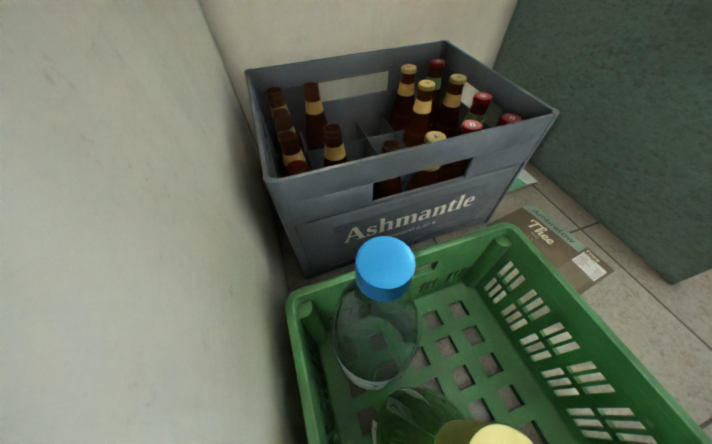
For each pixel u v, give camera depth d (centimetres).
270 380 21.5
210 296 15.1
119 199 9.9
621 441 25.8
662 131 40.8
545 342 31.9
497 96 42.6
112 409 7.2
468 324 40.1
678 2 35.8
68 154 8.2
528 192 58.8
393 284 12.1
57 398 6.0
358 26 50.4
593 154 50.9
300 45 49.5
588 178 53.0
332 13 47.3
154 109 14.9
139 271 9.9
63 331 6.5
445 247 30.4
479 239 31.8
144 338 9.2
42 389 5.8
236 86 51.1
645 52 40.2
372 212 37.0
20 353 5.6
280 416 21.4
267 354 22.8
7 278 5.7
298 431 25.6
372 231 41.0
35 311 6.1
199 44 31.5
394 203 37.2
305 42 49.4
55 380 6.1
